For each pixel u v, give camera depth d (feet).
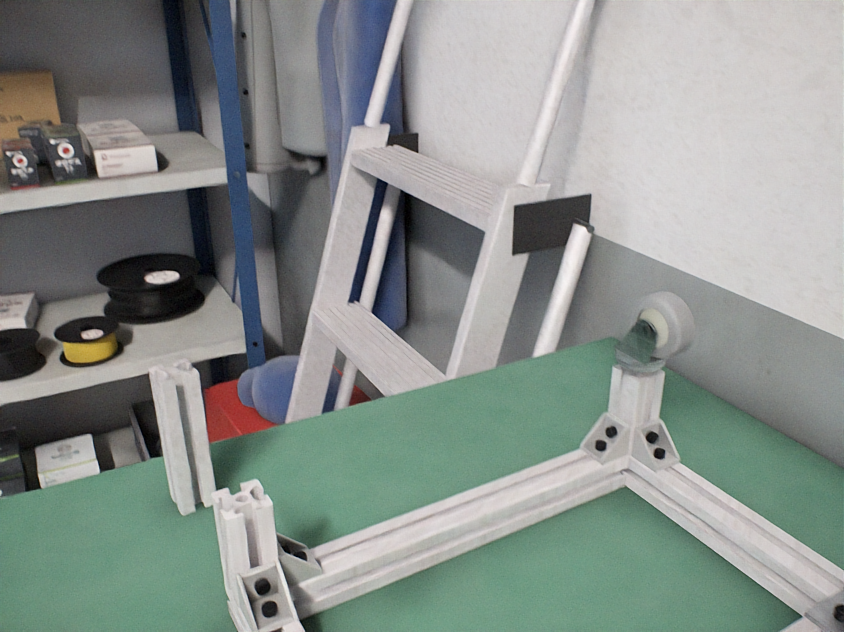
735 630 1.638
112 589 1.762
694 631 1.637
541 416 2.443
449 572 1.810
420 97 4.001
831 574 1.652
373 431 2.371
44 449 6.068
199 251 6.656
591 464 2.034
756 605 1.702
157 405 1.930
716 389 2.576
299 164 5.522
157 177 4.859
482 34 3.382
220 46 4.738
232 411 4.944
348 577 1.703
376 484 2.125
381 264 4.143
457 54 3.597
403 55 4.074
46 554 1.869
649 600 1.721
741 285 2.396
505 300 2.832
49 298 6.225
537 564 1.831
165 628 1.656
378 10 3.866
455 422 2.414
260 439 2.333
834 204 2.059
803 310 2.213
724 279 2.452
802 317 2.221
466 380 2.662
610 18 2.666
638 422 2.034
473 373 2.708
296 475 2.165
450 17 3.586
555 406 2.498
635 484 2.068
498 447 2.286
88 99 5.831
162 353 5.345
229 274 6.885
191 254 6.654
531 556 1.857
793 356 2.275
